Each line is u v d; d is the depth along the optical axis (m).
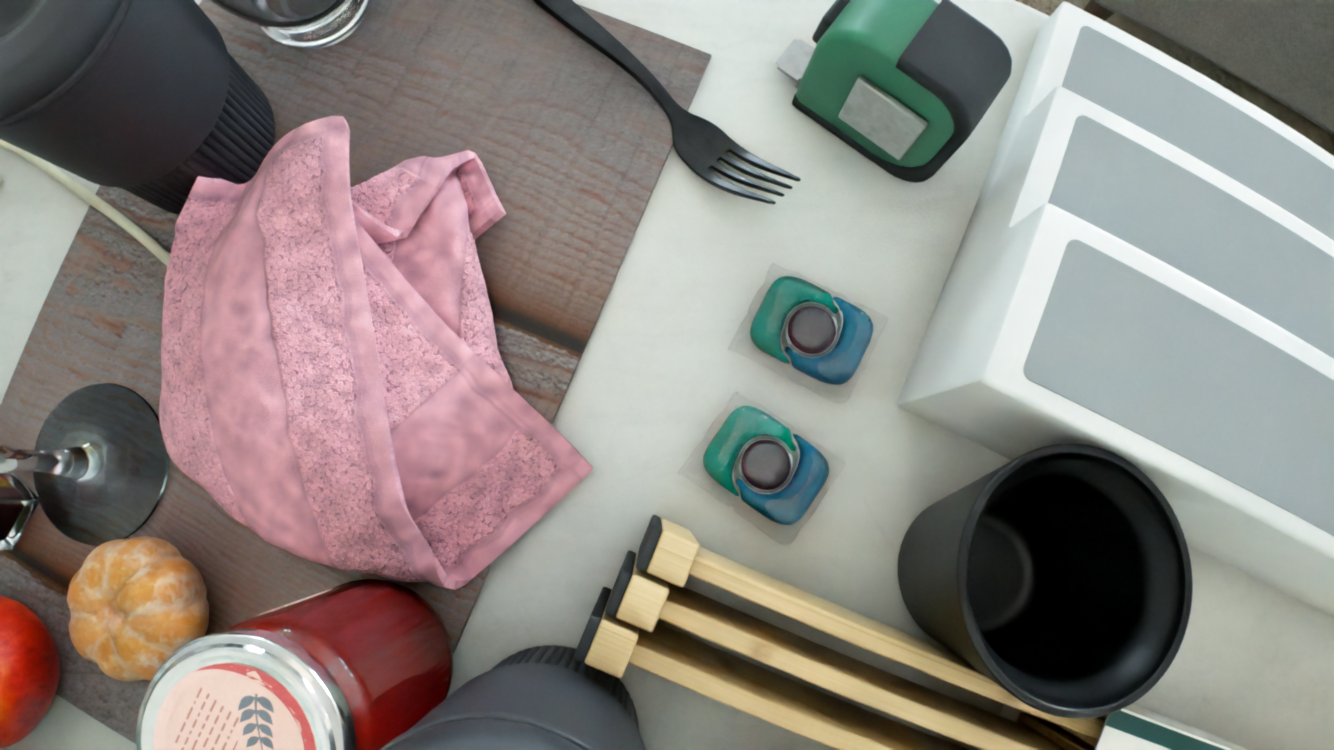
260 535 0.276
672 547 0.243
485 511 0.296
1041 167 0.272
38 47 0.187
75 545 0.299
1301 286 0.268
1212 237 0.270
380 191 0.290
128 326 0.311
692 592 0.291
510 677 0.227
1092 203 0.270
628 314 0.319
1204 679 0.303
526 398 0.310
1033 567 0.294
